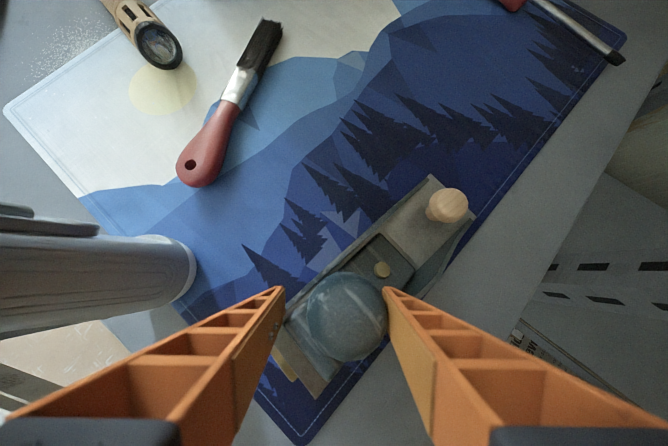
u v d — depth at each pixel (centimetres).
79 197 16.2
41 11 20.4
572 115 18.2
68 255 7.8
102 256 8.9
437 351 5.6
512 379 5.1
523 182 16.9
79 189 16.4
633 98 18.6
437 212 13.4
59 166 16.8
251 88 17.4
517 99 18.3
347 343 8.4
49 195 16.5
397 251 13.6
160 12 20.1
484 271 15.4
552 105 18.2
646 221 34.1
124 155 17.0
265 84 18.5
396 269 13.0
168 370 5.2
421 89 18.5
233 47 19.3
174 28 19.7
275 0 20.5
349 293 9.1
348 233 15.8
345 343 8.3
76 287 8.0
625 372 29.5
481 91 18.4
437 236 15.2
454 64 19.0
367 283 9.7
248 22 19.9
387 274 12.2
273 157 17.0
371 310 9.0
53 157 16.9
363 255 12.8
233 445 13.1
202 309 14.6
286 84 18.5
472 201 16.3
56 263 7.4
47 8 20.5
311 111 17.9
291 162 16.9
